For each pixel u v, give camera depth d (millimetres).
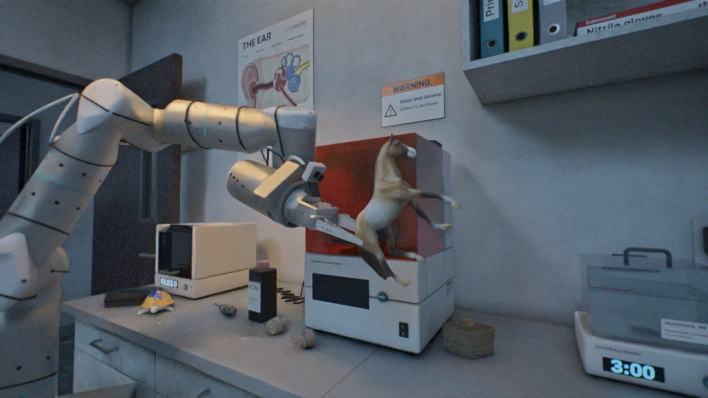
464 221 1032
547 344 747
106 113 634
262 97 1543
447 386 573
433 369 635
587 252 861
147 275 1676
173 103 710
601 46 647
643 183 806
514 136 964
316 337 798
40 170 620
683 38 618
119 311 1017
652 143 800
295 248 1405
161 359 851
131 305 1072
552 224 905
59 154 626
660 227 786
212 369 675
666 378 543
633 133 820
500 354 697
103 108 631
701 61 717
